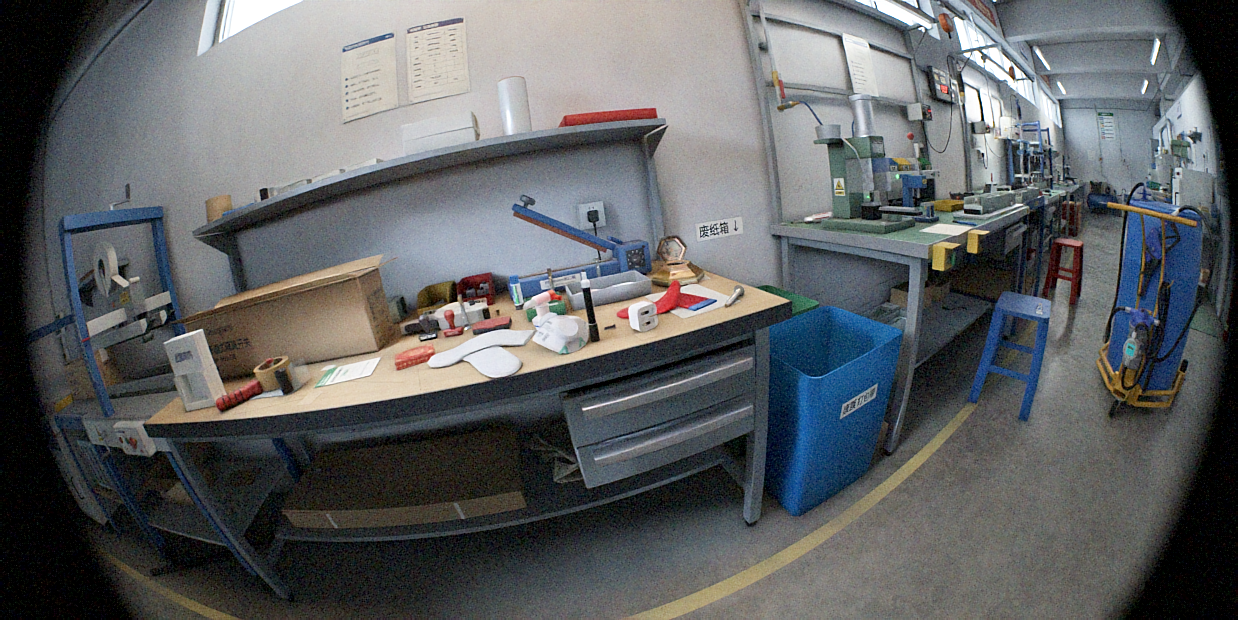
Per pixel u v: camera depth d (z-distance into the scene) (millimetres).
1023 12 1848
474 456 1023
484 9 1019
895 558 627
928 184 1620
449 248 1146
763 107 1358
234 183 820
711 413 740
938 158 1883
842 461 895
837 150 1168
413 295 1132
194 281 790
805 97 1457
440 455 1027
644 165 1281
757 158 1430
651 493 1146
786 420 890
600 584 792
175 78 565
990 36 2325
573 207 1249
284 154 886
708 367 706
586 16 1129
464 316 848
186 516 448
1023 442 737
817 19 1413
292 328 671
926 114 1552
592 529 1009
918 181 1109
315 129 914
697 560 836
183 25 499
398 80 984
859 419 866
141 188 579
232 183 816
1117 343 574
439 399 547
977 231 854
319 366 683
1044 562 301
